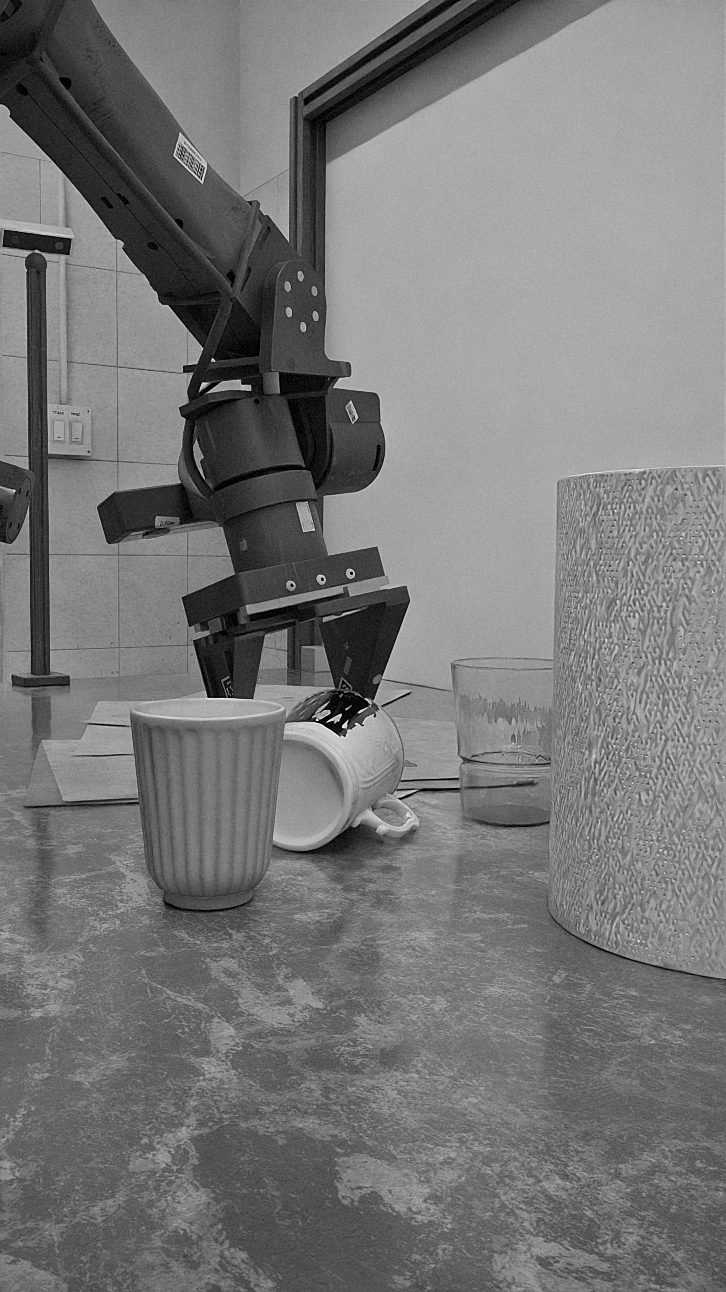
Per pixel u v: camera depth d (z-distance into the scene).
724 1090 0.355
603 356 1.175
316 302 0.649
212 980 0.443
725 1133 0.328
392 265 1.499
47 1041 0.386
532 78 1.255
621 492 0.464
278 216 2.963
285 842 0.636
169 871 0.524
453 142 1.379
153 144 0.556
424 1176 0.304
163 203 0.571
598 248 1.176
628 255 1.141
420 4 2.394
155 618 3.100
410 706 1.269
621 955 0.473
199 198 0.584
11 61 0.510
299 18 2.836
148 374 3.045
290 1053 0.378
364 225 1.554
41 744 0.984
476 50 1.336
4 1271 0.262
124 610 3.052
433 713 1.213
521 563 1.296
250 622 0.632
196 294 0.618
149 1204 0.289
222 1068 0.367
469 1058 0.376
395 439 1.506
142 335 3.028
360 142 1.556
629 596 0.463
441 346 1.413
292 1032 0.395
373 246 1.536
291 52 2.877
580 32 1.189
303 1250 0.271
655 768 0.458
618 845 0.472
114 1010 0.413
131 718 0.530
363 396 0.708
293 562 0.631
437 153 1.407
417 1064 0.371
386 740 0.683
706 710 0.445
